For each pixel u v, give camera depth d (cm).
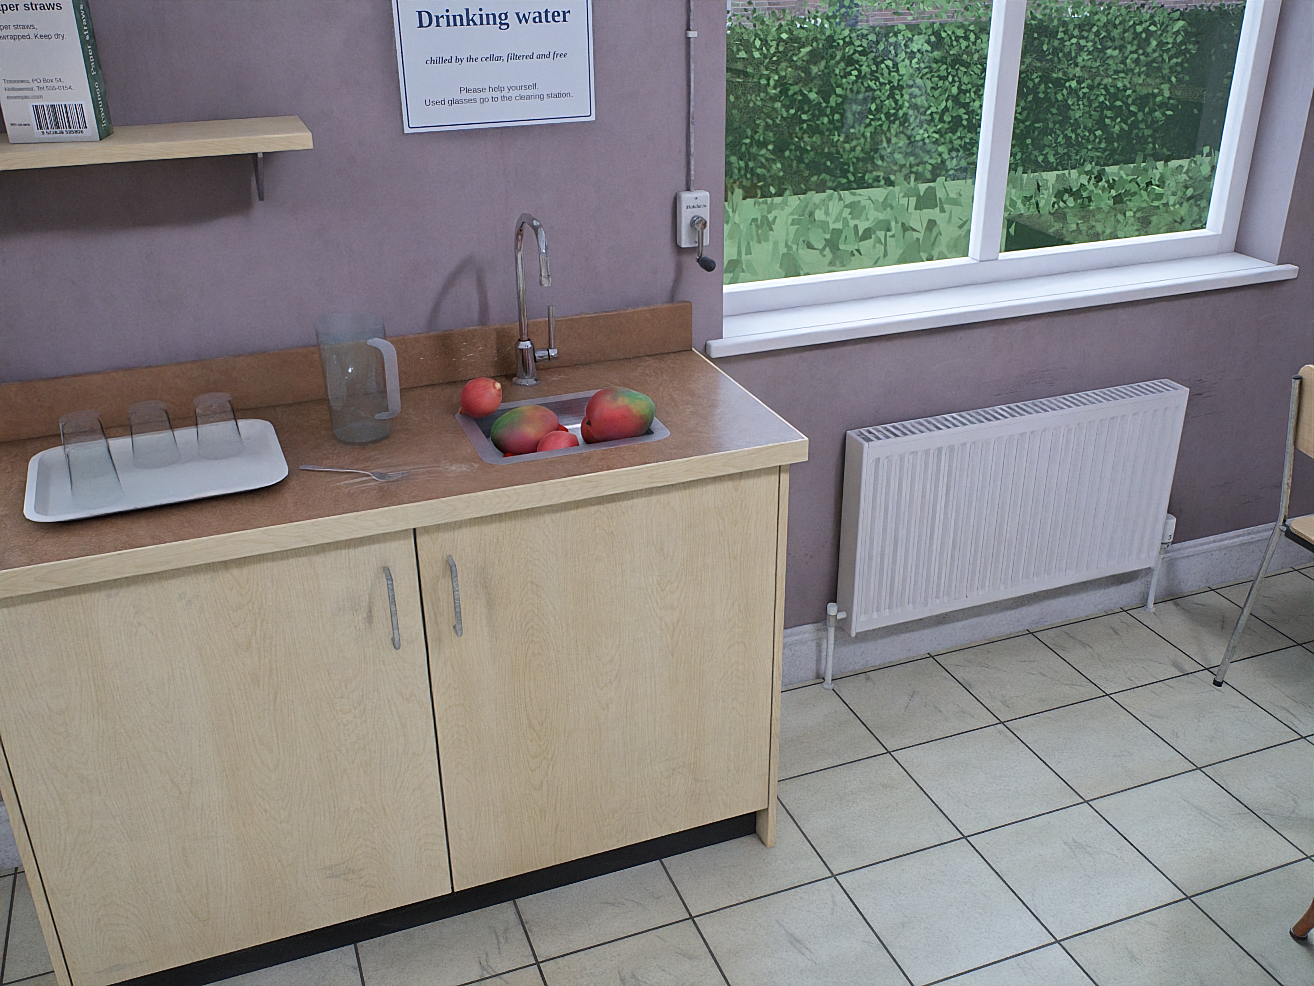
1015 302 277.9
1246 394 319.0
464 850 219.5
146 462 200.5
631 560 207.8
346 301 225.4
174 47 199.1
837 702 292.5
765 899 234.5
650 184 237.6
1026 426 284.2
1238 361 313.2
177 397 217.2
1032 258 294.5
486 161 224.5
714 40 230.9
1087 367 295.9
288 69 206.5
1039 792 262.1
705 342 255.7
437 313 232.5
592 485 196.3
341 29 207.0
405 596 195.0
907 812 256.7
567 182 231.5
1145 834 249.9
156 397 215.9
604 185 234.4
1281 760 271.1
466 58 213.2
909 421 280.7
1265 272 299.8
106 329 212.4
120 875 196.5
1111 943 223.7
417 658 200.3
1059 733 280.7
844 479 280.5
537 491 193.1
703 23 228.8
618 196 236.2
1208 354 308.5
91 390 211.5
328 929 221.8
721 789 236.2
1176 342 303.0
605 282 242.3
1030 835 250.0
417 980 217.4
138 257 209.7
